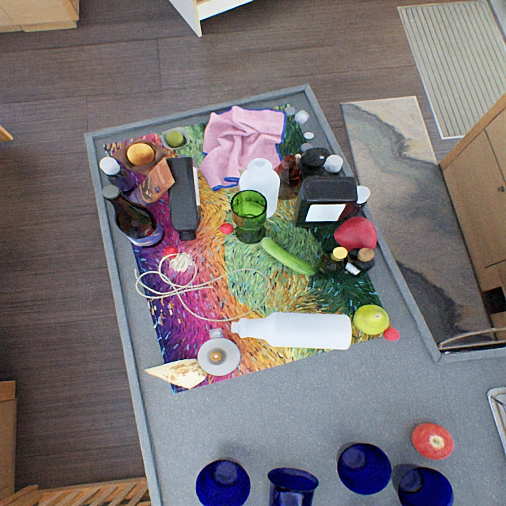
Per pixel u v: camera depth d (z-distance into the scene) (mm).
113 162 948
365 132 2203
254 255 1037
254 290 1008
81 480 1689
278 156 1115
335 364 953
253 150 1099
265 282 1015
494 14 2469
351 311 991
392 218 2045
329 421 915
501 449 896
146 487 1503
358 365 952
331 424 913
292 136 1147
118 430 1749
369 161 2148
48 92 2301
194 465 888
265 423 914
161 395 933
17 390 1801
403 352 961
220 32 2433
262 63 2359
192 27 2426
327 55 2376
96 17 2473
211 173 1084
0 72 2346
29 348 1858
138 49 2395
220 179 1088
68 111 2260
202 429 910
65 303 1922
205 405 926
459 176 1975
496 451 894
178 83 2317
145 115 2250
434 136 2202
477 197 1855
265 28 2441
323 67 2349
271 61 2364
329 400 928
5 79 2330
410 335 974
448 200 2075
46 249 2007
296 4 2499
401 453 894
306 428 910
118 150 1084
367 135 2198
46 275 1966
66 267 1978
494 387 933
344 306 995
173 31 2436
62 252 2002
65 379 1815
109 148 1137
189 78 2328
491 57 2369
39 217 2061
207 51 2388
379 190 2094
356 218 981
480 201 1836
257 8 2490
